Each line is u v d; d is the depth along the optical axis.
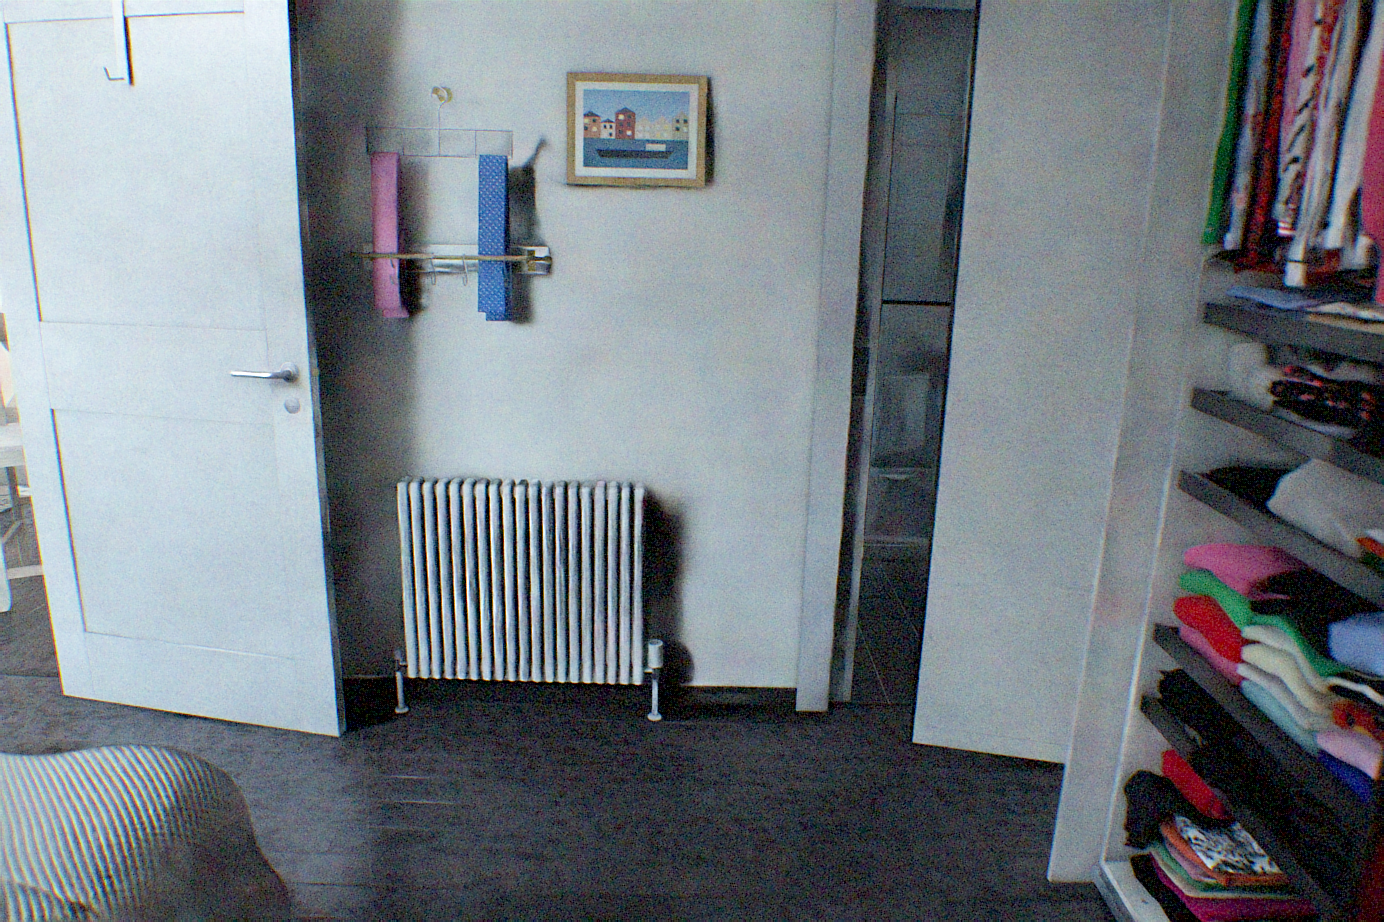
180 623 2.614
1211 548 1.776
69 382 2.477
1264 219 1.630
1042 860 2.178
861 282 2.558
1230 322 1.667
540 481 2.613
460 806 2.327
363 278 2.524
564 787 2.421
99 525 2.583
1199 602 1.806
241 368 2.372
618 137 2.416
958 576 2.489
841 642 2.827
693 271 2.519
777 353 2.574
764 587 2.747
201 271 2.336
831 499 2.661
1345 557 1.354
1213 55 1.663
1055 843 2.082
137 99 2.255
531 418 2.621
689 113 2.401
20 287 2.433
